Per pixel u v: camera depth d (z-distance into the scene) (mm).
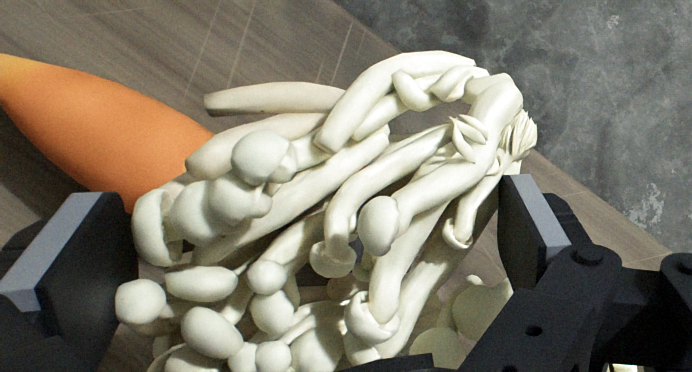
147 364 261
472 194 148
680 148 1252
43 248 106
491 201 156
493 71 1194
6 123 260
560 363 85
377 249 118
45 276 100
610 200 1214
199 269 130
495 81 145
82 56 268
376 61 291
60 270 102
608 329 119
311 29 287
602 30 1244
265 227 131
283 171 115
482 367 83
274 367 138
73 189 262
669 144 1248
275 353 139
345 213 134
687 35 1279
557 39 1224
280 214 131
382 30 1161
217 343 132
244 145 111
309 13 287
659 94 1254
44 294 98
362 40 291
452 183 133
